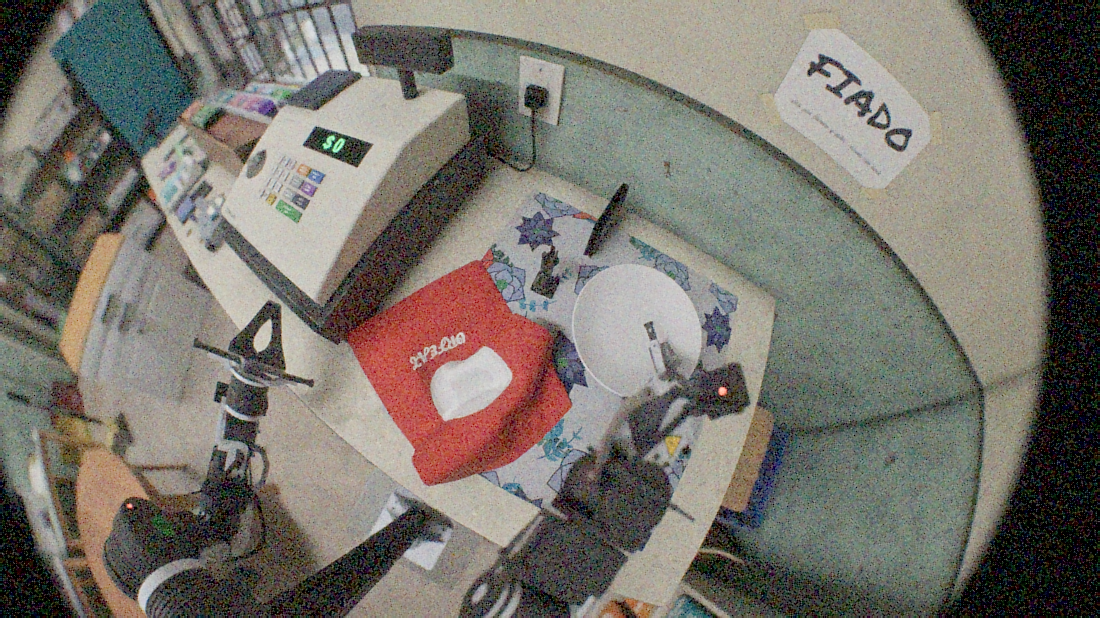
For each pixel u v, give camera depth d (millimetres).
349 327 425
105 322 687
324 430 1226
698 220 487
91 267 704
